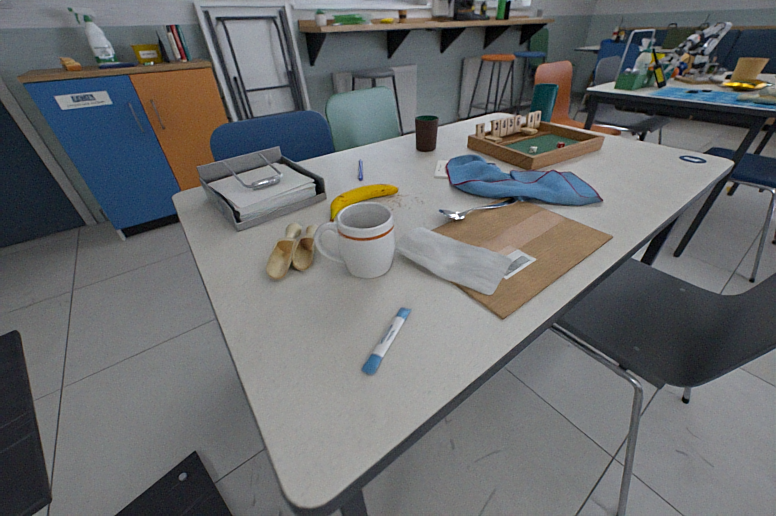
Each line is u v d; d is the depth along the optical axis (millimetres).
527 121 997
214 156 957
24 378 434
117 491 881
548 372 1143
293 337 384
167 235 1975
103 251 1849
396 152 925
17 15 1564
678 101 1401
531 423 1000
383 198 683
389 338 368
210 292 453
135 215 1901
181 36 1805
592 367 1155
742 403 1034
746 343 558
